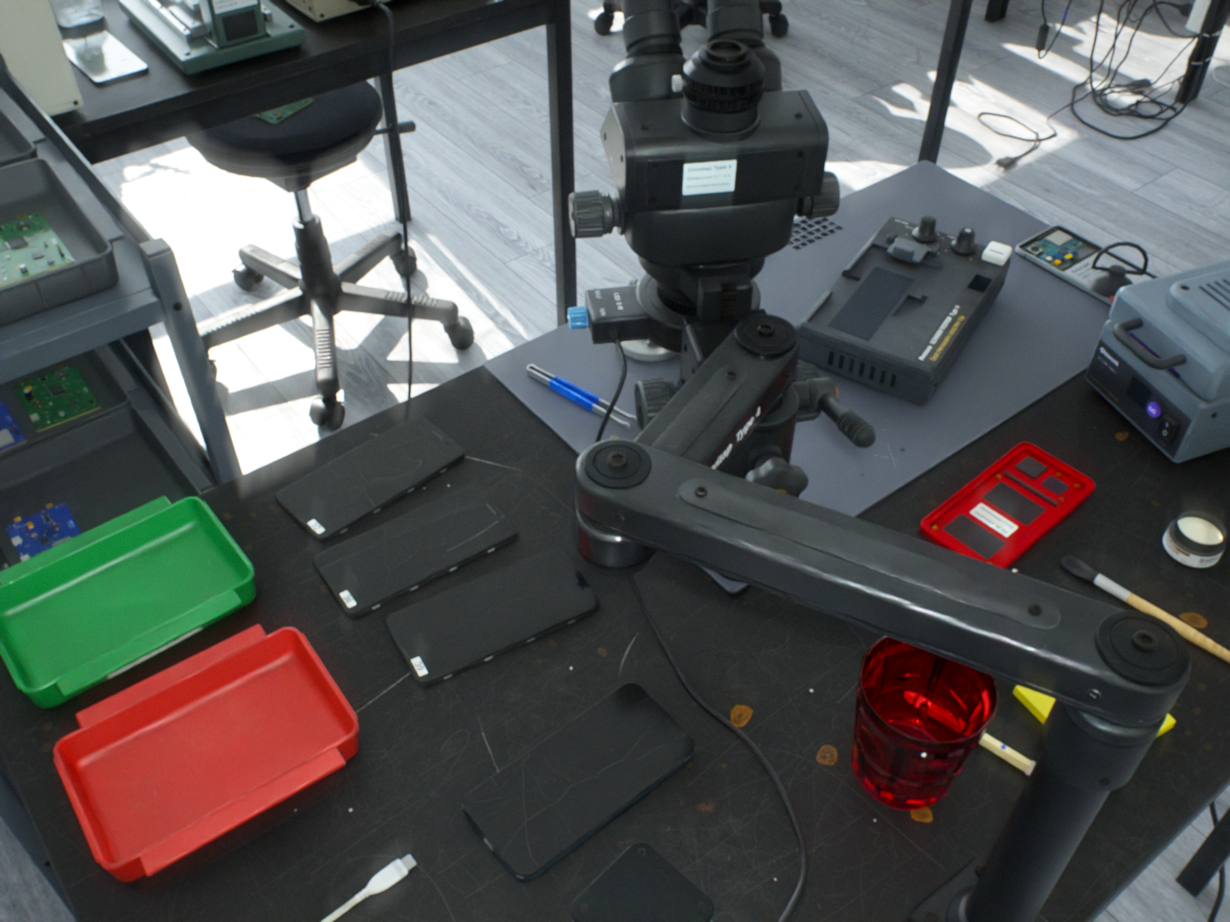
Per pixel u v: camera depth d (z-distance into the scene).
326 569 0.883
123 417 1.242
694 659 0.831
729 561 0.542
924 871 0.717
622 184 0.744
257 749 0.771
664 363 1.069
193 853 0.721
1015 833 0.592
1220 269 0.999
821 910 0.698
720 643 0.842
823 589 0.524
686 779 0.761
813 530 0.536
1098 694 0.486
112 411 1.239
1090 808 0.549
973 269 1.103
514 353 1.078
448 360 2.241
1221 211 2.654
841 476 0.964
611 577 0.886
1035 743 0.783
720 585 0.880
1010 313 1.129
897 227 1.154
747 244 0.782
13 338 0.902
